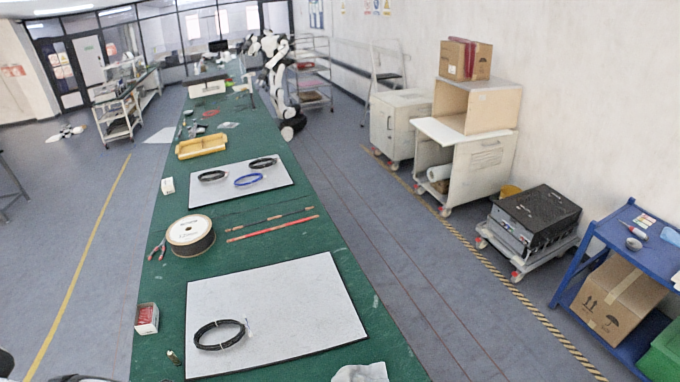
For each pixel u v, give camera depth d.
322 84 5.175
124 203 3.092
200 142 2.355
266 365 0.855
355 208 2.935
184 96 7.084
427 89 3.624
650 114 1.473
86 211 2.959
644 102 1.490
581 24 1.732
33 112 6.937
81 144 4.876
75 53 6.788
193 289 1.108
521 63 2.348
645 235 1.337
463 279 2.147
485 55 2.303
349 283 1.154
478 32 2.696
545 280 2.058
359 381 0.803
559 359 1.514
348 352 0.909
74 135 5.411
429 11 3.265
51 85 6.859
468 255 2.351
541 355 1.560
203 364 0.843
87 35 6.724
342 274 1.194
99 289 2.025
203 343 0.909
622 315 1.336
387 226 2.697
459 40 2.260
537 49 2.153
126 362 1.541
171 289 1.113
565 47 1.912
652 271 1.164
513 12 2.246
